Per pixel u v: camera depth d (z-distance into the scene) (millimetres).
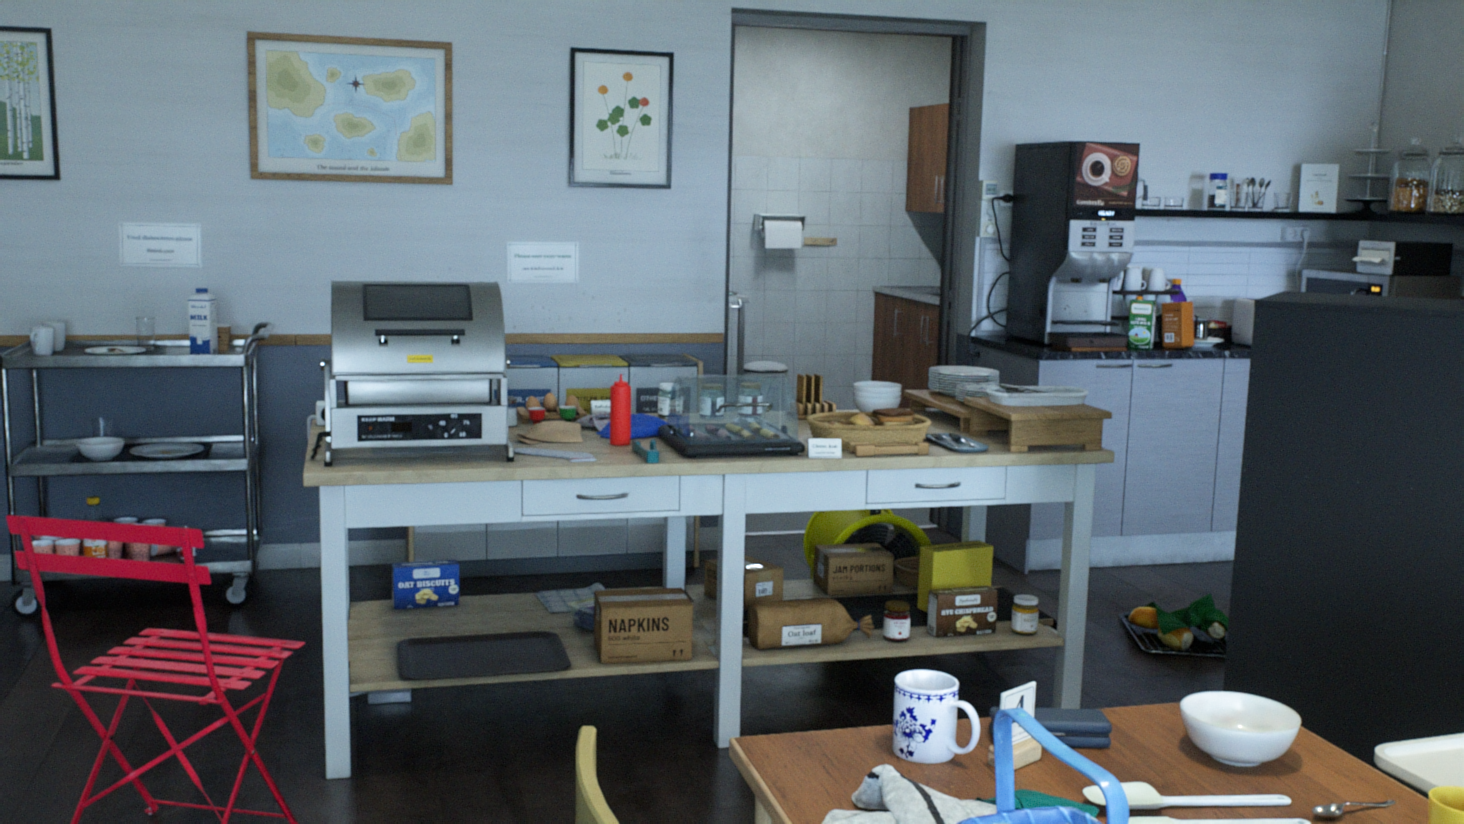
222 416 5255
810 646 3855
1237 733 1789
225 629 4648
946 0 5700
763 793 1735
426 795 3424
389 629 3917
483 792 3448
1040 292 5639
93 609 4829
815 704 4092
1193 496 5674
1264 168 6188
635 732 3850
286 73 5109
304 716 3910
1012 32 5793
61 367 4590
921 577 4202
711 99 5525
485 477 3442
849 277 8648
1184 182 6101
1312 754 1879
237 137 5112
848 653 3810
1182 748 1889
